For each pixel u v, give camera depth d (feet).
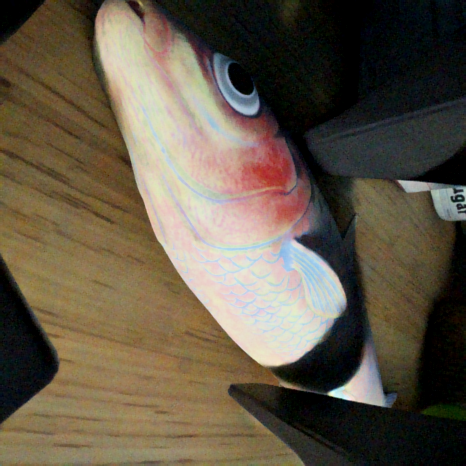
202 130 0.222
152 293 0.326
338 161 0.356
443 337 0.943
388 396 0.687
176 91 0.210
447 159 0.315
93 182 0.291
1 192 0.239
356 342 0.379
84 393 0.273
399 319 0.785
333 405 0.340
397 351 0.770
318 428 0.281
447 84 0.239
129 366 0.304
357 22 0.686
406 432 0.295
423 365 0.917
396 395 0.750
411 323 0.847
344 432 0.280
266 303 0.274
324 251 0.304
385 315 0.724
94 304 0.286
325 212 0.332
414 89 0.259
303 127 0.529
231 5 0.427
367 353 0.427
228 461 0.382
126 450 0.295
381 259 0.719
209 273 0.261
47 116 0.264
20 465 0.232
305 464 0.271
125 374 0.301
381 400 0.596
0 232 0.237
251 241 0.246
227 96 0.231
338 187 0.598
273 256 0.258
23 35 0.250
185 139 0.219
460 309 1.008
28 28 0.253
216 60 0.231
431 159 0.321
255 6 0.463
